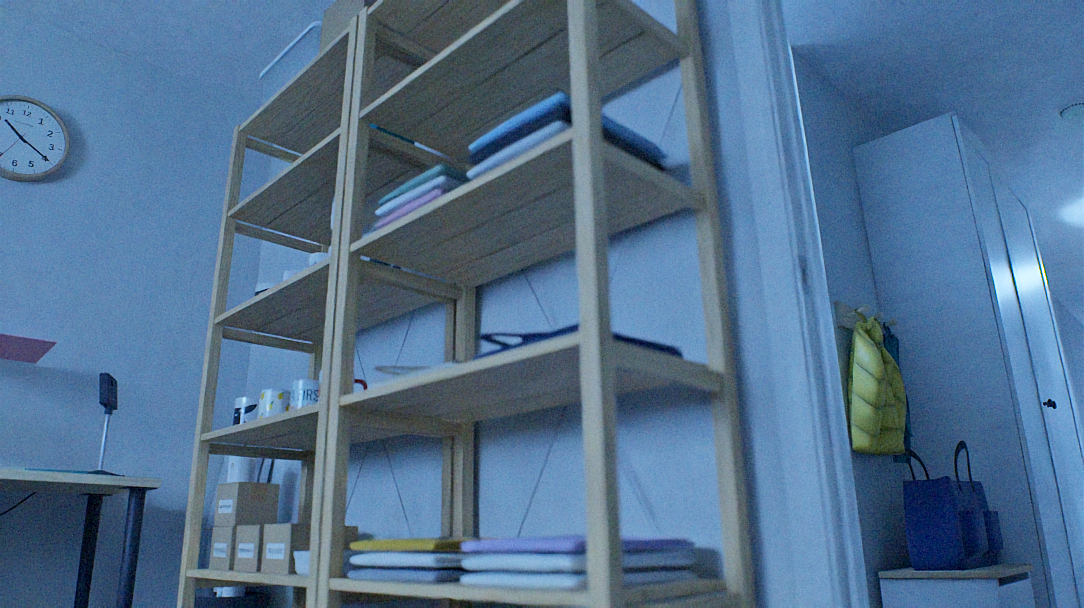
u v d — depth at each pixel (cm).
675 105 155.8
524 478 164.7
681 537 122.9
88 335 246.4
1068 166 374.8
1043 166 374.8
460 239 157.8
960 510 215.2
